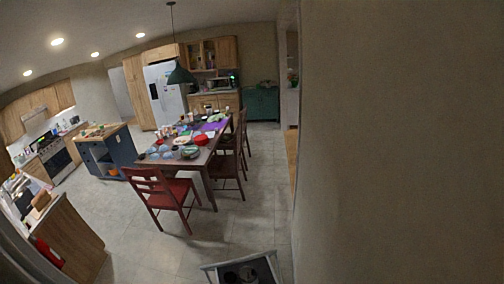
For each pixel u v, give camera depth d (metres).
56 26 0.706
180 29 3.211
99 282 0.940
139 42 3.446
